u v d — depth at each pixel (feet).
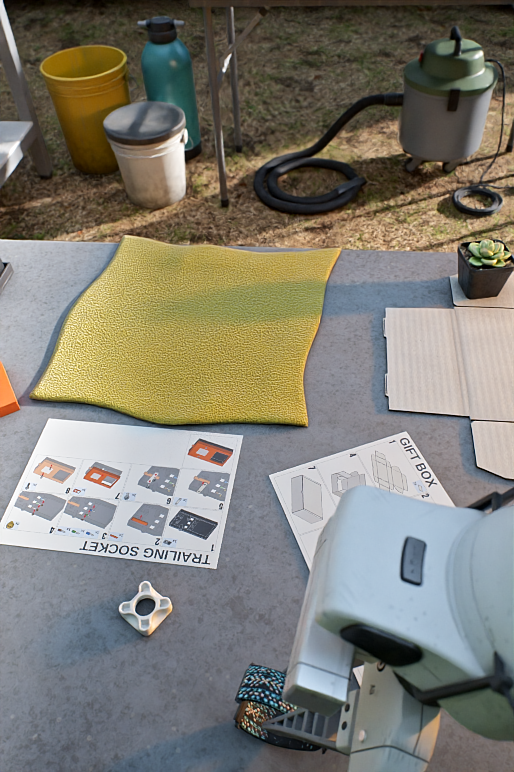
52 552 1.894
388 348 2.394
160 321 2.547
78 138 7.842
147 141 6.861
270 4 5.715
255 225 7.281
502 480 1.997
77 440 2.172
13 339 2.531
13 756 1.532
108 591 1.805
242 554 1.864
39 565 1.868
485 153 8.157
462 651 0.803
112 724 1.571
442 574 0.864
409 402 2.213
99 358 2.421
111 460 2.110
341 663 0.948
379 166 8.032
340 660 0.950
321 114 9.079
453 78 6.938
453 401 2.208
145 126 7.058
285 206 7.330
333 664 0.945
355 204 7.406
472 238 6.905
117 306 2.621
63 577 1.839
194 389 2.291
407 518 0.914
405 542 0.883
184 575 1.828
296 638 1.022
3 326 2.586
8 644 1.715
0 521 1.973
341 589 0.831
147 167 7.140
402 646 0.824
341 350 2.412
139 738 1.548
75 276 2.788
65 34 11.656
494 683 0.747
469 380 2.271
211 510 1.966
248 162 8.258
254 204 7.568
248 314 2.553
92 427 2.208
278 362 2.361
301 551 1.863
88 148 7.917
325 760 1.499
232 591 1.790
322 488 1.999
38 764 1.519
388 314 2.521
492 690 0.746
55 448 2.153
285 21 11.636
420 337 2.427
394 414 2.193
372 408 2.215
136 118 7.200
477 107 7.102
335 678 0.932
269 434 2.158
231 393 2.266
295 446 2.119
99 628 1.734
